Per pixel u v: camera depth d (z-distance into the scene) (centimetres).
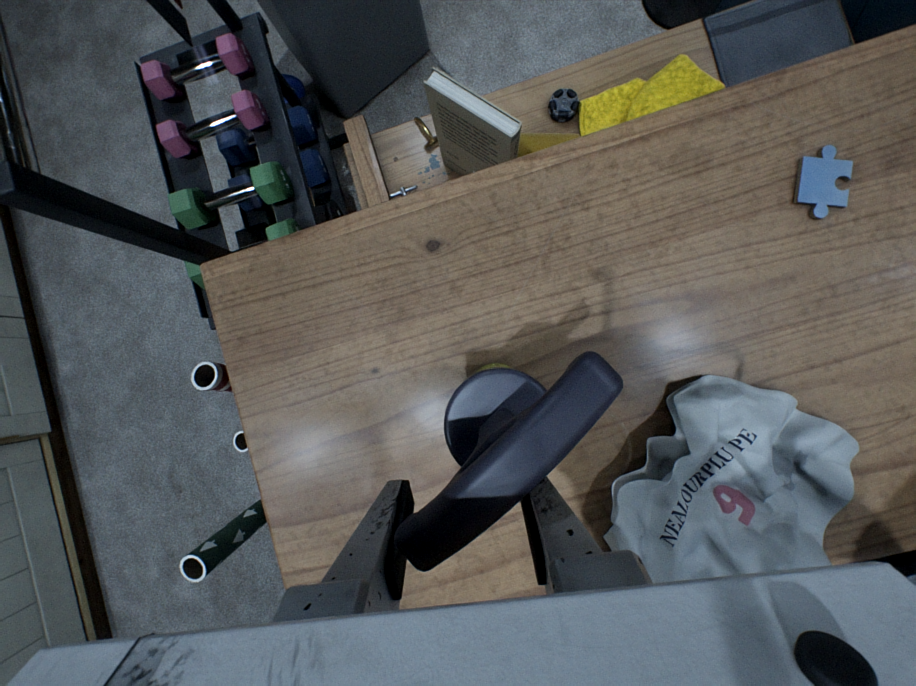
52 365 135.3
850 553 27.9
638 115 70.8
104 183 135.2
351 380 31.5
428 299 31.1
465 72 124.6
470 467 8.1
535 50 122.7
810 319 28.5
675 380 29.3
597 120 74.2
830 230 28.5
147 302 132.6
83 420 133.8
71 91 137.2
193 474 129.7
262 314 32.3
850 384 28.2
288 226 71.8
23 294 134.7
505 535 30.1
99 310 134.2
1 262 126.6
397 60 119.4
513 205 30.7
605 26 120.9
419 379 31.0
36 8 139.2
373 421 31.3
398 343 31.2
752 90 29.3
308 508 31.6
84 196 33.9
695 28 73.9
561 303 30.2
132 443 131.9
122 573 131.1
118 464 132.2
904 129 28.3
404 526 8.7
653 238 29.7
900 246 28.1
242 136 101.2
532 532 9.1
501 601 5.1
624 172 30.0
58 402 134.8
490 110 53.6
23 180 29.3
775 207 28.9
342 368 31.6
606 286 29.9
